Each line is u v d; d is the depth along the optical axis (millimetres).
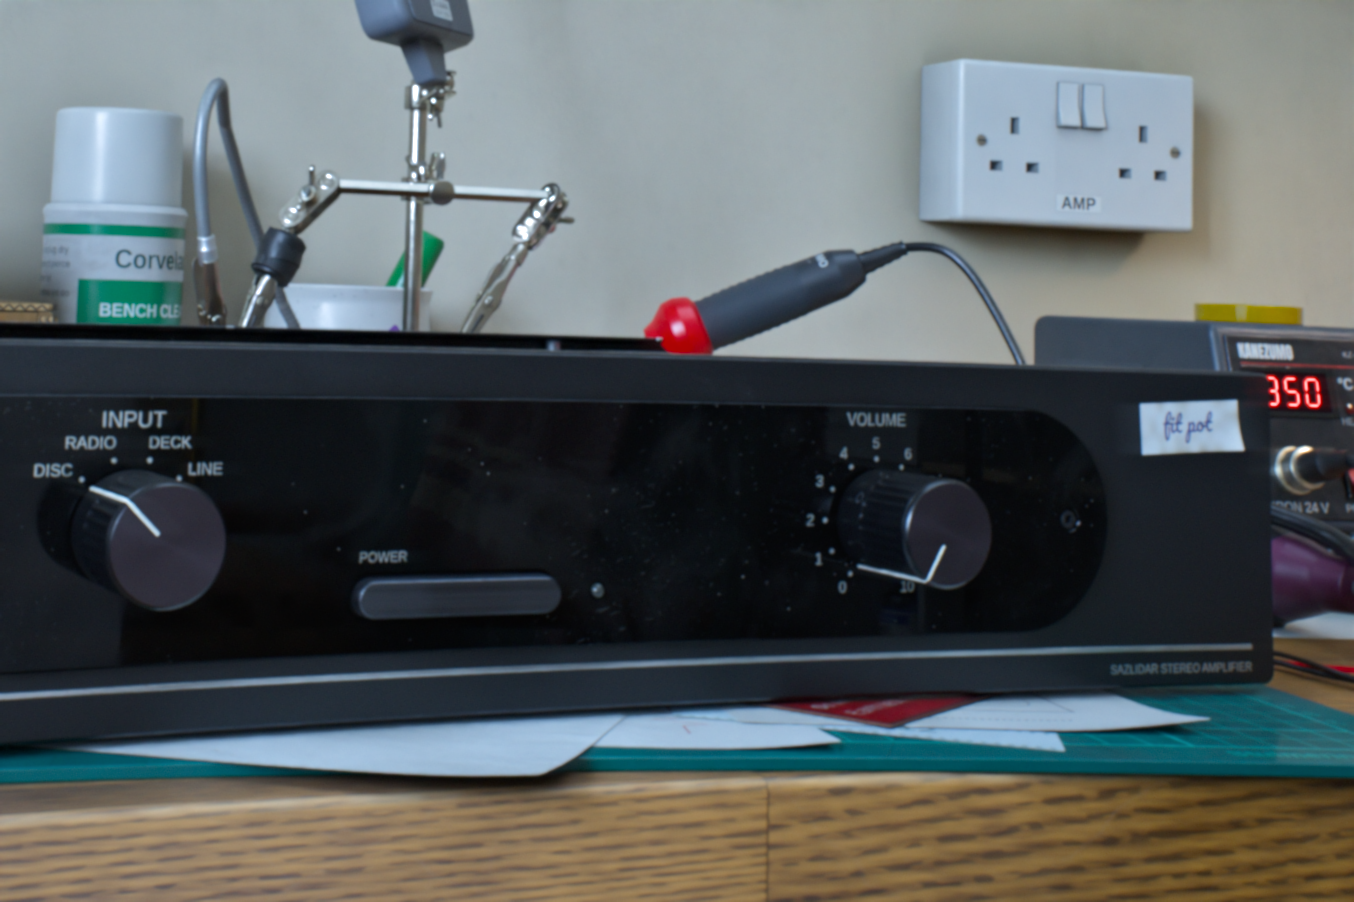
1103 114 1184
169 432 441
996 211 1162
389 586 455
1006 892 464
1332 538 691
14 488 427
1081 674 538
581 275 1124
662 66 1147
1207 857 481
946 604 519
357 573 456
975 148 1160
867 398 517
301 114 1079
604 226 1130
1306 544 701
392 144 1094
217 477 445
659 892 438
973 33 1211
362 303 991
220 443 445
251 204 868
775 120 1167
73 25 1044
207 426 444
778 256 1163
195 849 408
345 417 457
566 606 477
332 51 1086
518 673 474
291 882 413
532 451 475
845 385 515
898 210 1189
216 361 449
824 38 1180
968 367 530
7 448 427
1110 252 1232
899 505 487
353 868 417
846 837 452
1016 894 465
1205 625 556
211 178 1062
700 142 1151
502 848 428
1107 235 1232
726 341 943
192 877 407
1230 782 484
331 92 1085
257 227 875
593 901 433
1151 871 476
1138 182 1192
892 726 487
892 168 1189
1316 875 489
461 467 468
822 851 450
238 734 455
